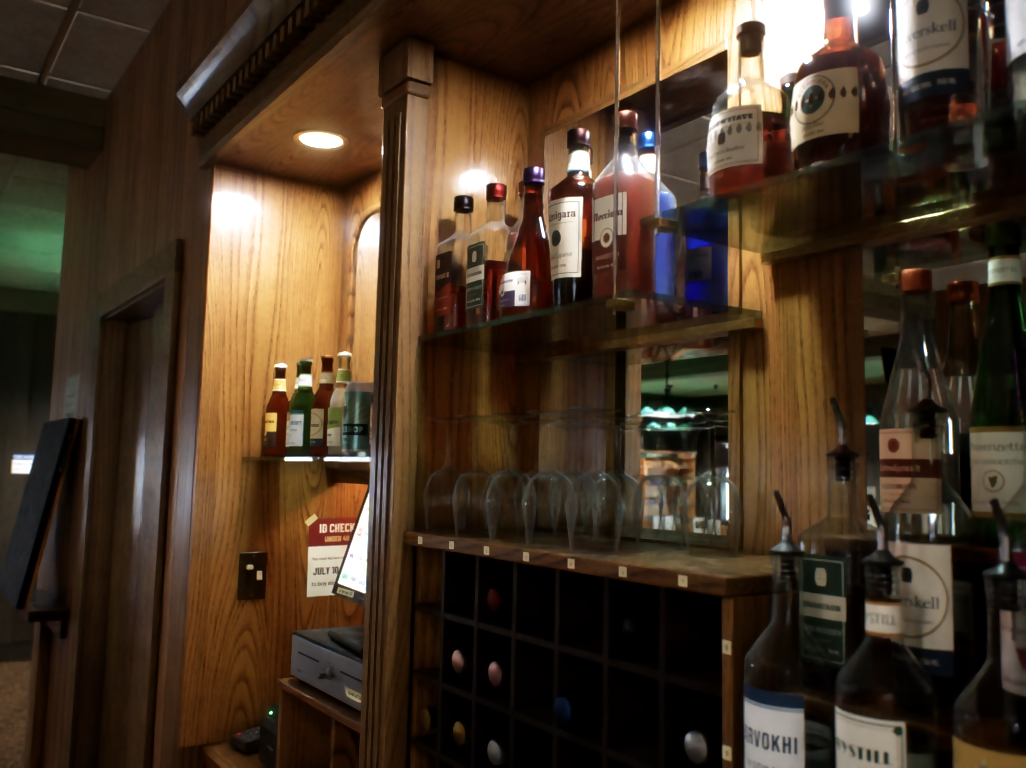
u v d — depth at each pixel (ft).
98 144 11.849
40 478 12.018
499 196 5.010
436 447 5.317
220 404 7.450
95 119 11.831
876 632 2.678
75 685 10.299
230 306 7.556
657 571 3.403
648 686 3.780
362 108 6.342
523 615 4.230
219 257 7.534
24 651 24.720
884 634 2.665
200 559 7.270
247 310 7.635
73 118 11.682
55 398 13.492
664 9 4.890
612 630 3.693
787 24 4.191
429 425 5.301
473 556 4.854
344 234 8.159
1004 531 2.432
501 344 5.630
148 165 9.579
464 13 4.988
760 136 3.376
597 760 4.007
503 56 5.495
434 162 5.452
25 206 17.066
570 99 5.523
